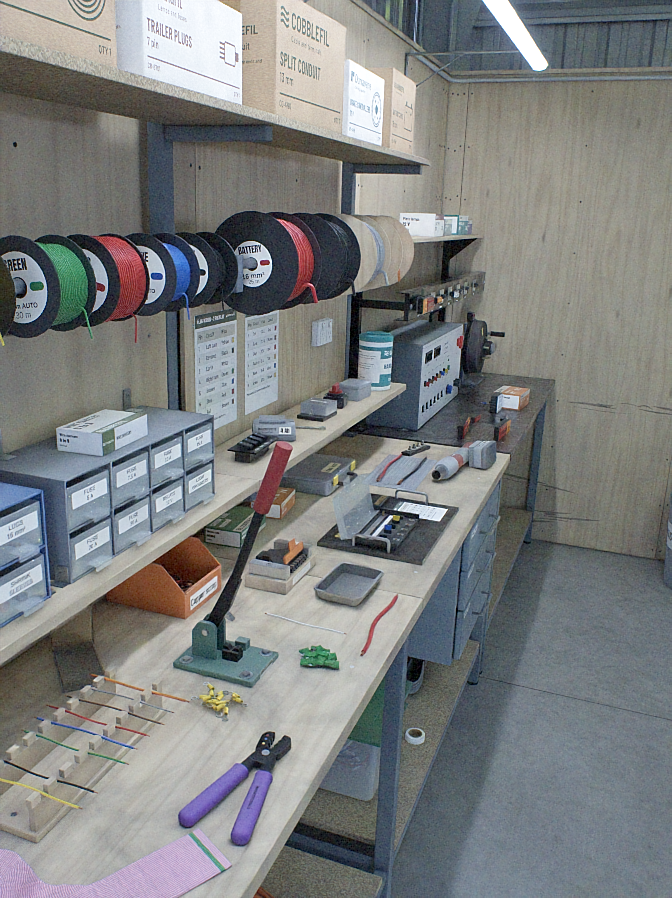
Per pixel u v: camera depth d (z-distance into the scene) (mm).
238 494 1698
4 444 1333
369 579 1791
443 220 3386
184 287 1437
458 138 4027
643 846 2267
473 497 2350
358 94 2008
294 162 2399
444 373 3269
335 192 2741
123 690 1351
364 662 1464
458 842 2261
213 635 1416
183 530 1497
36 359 1378
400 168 2634
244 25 1576
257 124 1568
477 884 2119
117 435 1374
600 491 4230
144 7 1142
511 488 4403
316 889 1850
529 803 2423
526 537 4370
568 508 4316
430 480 2487
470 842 2263
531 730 2773
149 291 1388
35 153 1396
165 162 1658
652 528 4182
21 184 1375
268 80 1585
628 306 3944
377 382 2724
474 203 4082
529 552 4264
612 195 3841
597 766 2599
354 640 1538
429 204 3923
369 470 2563
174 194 1822
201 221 1947
